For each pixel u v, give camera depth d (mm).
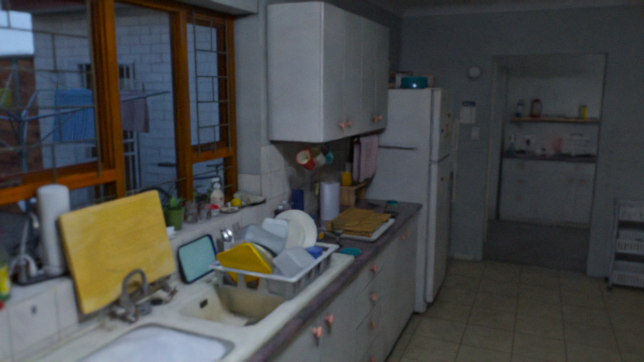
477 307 4027
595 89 6405
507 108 6850
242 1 2413
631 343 3464
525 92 6731
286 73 2619
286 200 2972
